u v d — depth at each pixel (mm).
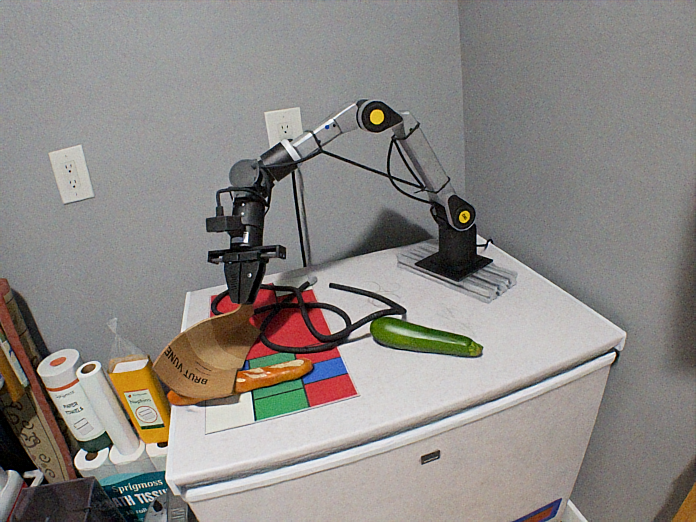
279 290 969
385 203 1187
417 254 1028
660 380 655
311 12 945
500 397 671
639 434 715
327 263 1100
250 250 711
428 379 662
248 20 911
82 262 991
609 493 812
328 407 627
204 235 1067
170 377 607
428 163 822
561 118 790
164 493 1014
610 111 664
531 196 946
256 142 1023
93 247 987
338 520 661
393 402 623
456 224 871
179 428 601
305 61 986
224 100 964
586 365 708
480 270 917
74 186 921
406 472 660
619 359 755
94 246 987
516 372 650
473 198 1209
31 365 905
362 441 615
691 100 504
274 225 1115
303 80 1001
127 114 905
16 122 822
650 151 602
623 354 743
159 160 967
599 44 643
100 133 900
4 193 866
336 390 657
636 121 615
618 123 654
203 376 659
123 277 1039
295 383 681
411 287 942
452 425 641
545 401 704
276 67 971
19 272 943
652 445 681
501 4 867
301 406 630
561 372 703
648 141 601
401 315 842
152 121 930
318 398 644
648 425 690
